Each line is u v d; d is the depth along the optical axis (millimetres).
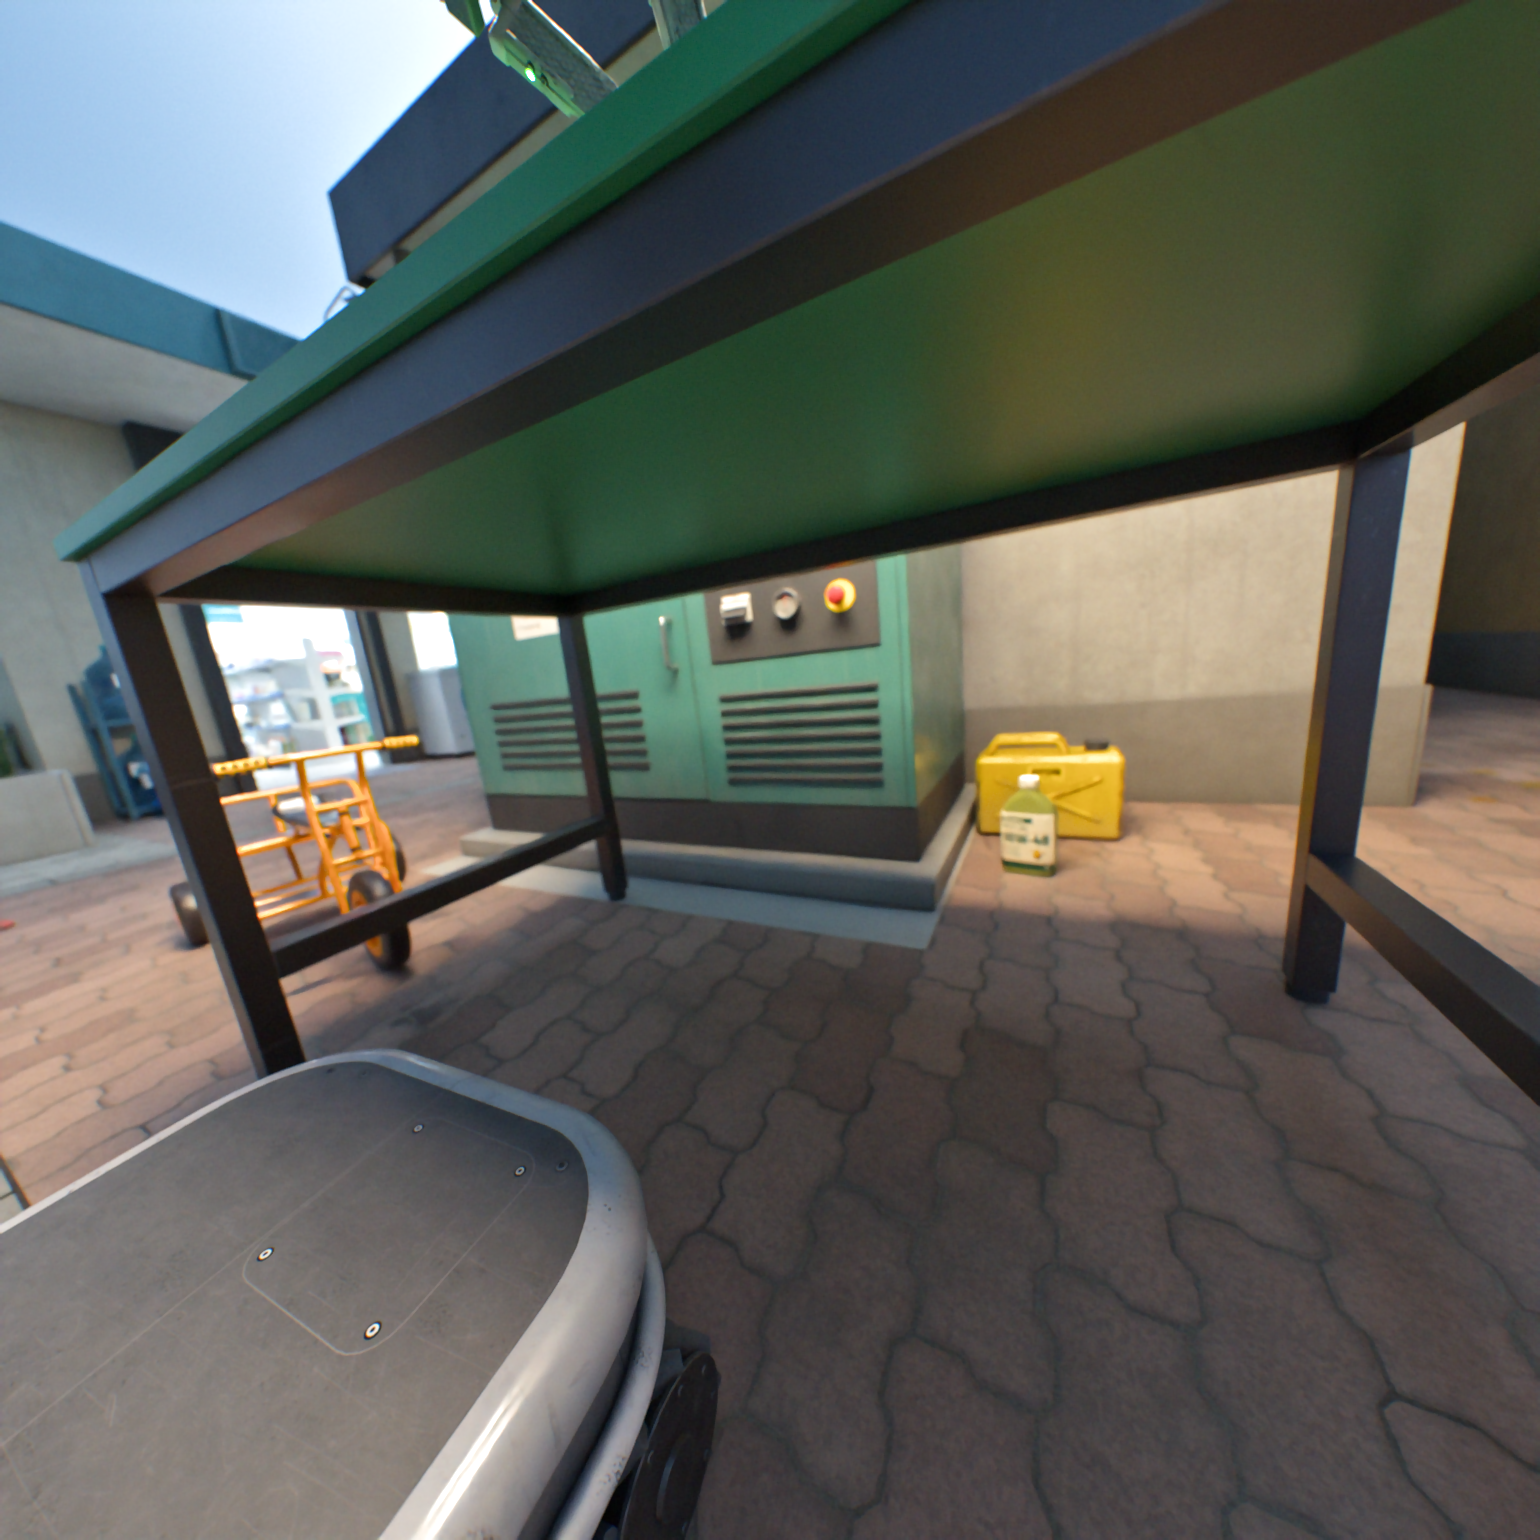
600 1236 288
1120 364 423
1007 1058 709
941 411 473
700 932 1146
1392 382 514
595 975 1020
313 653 5899
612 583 1112
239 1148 372
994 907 1118
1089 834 1411
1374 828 1309
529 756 1746
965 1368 409
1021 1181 545
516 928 1263
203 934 1328
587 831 1258
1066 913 1063
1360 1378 381
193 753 677
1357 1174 518
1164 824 1483
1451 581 3173
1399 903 569
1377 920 562
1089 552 1617
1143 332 381
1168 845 1339
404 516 591
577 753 1632
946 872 1230
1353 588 636
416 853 1995
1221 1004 766
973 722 1872
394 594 883
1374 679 646
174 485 458
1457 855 1129
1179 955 890
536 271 257
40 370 3032
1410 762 1396
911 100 177
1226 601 1499
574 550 814
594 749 1275
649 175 223
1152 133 179
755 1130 639
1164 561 1541
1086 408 499
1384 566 621
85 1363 254
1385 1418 361
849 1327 441
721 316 248
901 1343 427
